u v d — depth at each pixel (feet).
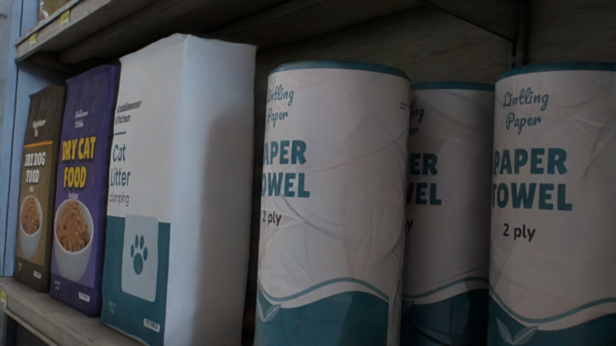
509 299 1.825
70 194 3.681
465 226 2.093
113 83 3.393
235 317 2.756
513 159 1.845
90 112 3.545
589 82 1.746
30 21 4.844
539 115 1.793
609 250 1.725
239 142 2.764
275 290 1.925
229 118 2.744
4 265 4.742
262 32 3.707
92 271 3.356
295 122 1.922
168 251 2.629
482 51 3.008
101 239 3.347
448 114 2.115
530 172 1.799
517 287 1.805
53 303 3.698
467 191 2.097
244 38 3.864
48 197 4.062
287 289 1.903
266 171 2.010
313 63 1.915
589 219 1.730
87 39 4.346
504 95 1.897
